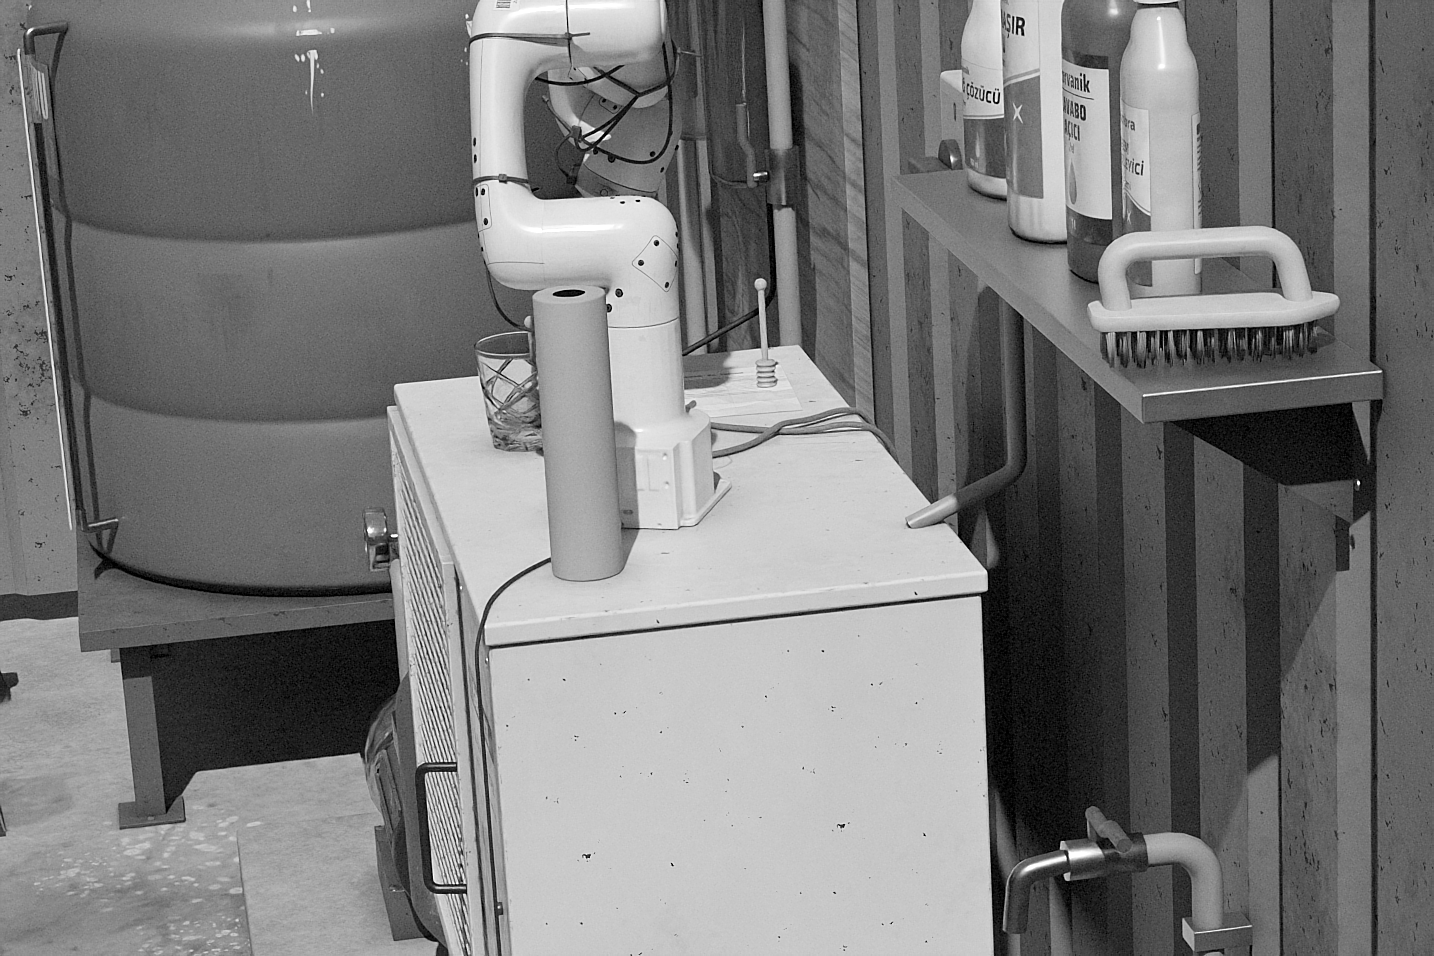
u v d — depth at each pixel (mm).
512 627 2980
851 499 3258
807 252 4117
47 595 6001
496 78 3191
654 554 3133
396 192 4783
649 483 3190
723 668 3028
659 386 3214
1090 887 3203
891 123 3745
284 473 4882
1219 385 2286
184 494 4944
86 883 4792
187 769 5182
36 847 4925
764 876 3086
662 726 3032
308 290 4804
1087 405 3044
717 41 4071
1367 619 2438
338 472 4876
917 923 3123
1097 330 2334
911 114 3605
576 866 3053
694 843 3066
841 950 3118
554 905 3059
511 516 3265
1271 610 2645
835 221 3935
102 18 4815
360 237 4800
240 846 4706
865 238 3877
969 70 2847
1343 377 2297
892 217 3775
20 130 5605
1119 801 3114
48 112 4965
